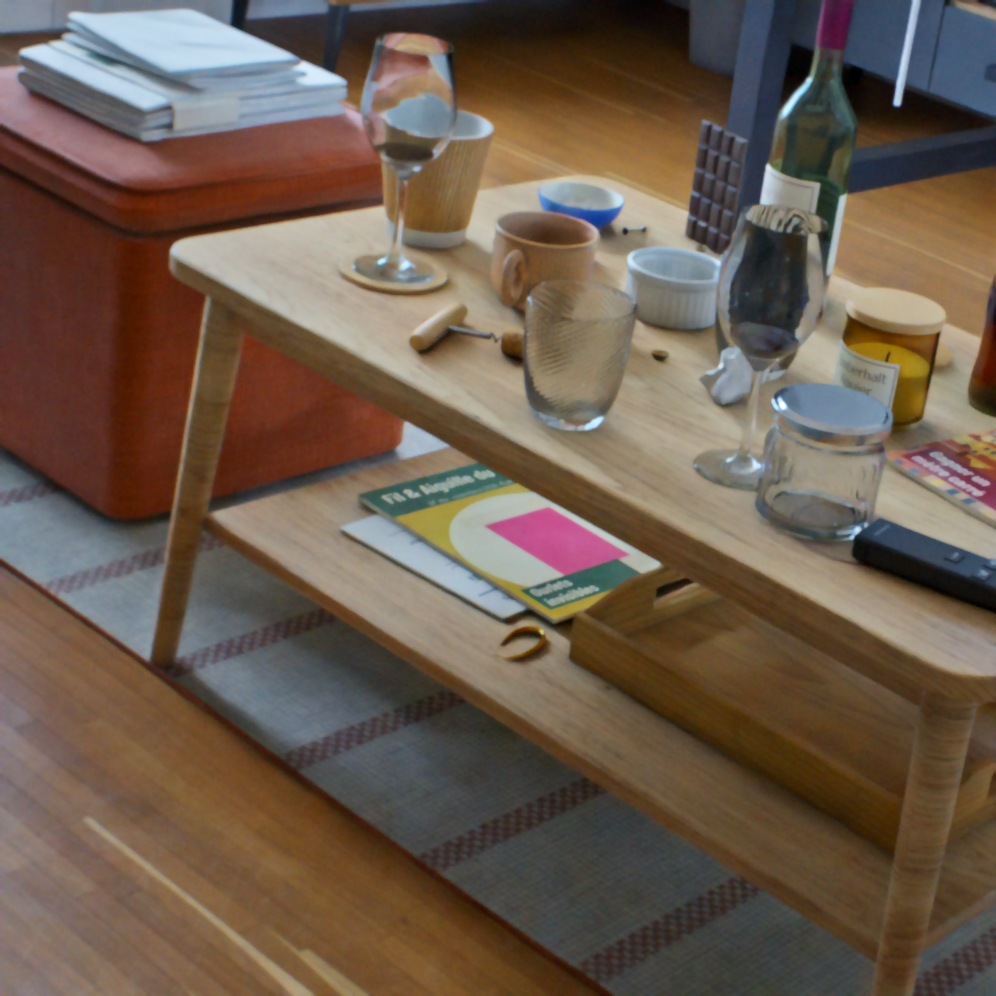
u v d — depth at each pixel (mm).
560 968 1744
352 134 2356
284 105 2320
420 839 1866
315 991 1668
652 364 1820
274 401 2351
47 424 2297
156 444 2246
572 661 1864
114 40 2269
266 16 4273
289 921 1740
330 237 1967
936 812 1493
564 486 1613
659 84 4319
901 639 1449
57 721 1940
